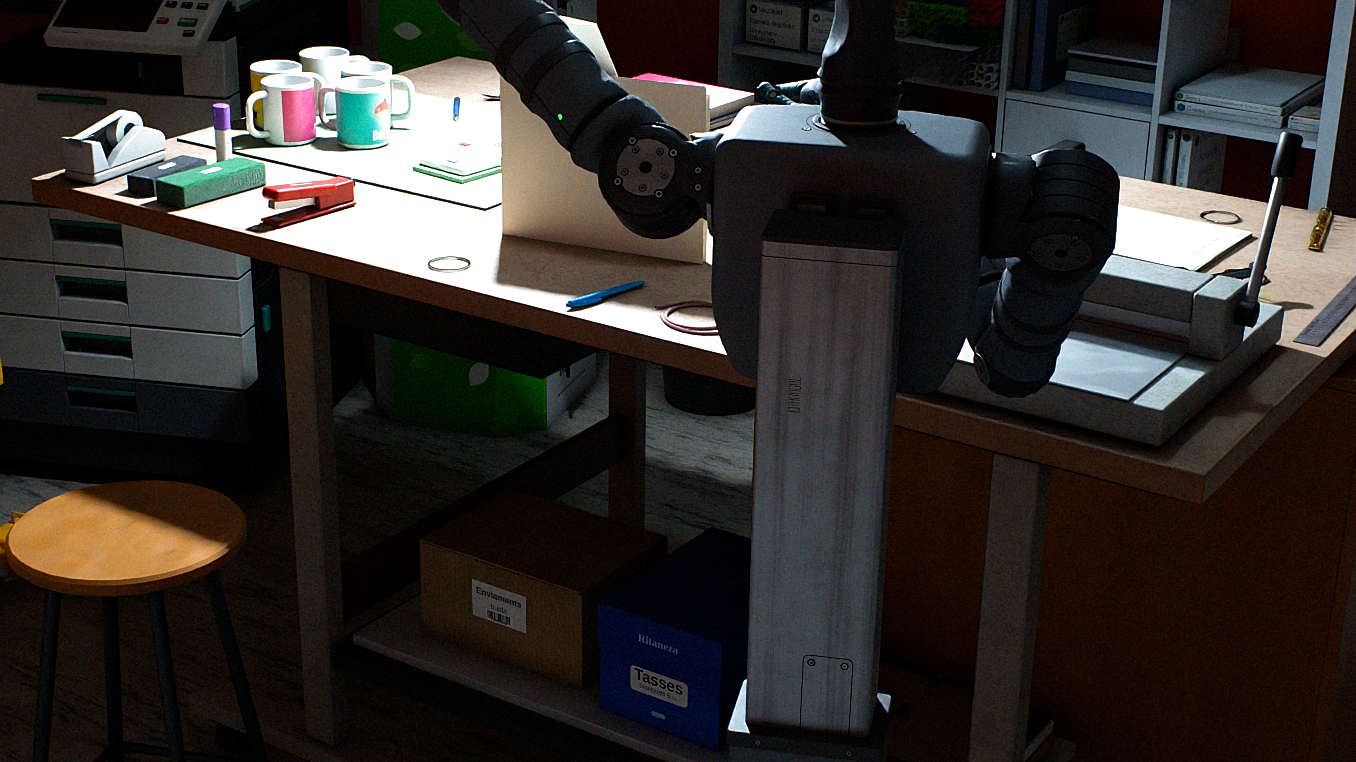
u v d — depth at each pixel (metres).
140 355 4.132
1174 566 2.760
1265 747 2.768
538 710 2.963
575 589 2.943
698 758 2.833
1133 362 2.301
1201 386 2.274
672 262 2.756
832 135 1.777
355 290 3.462
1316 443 2.595
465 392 4.546
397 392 4.602
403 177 3.082
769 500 1.765
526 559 3.027
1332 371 2.510
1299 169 4.841
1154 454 2.198
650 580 2.947
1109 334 2.382
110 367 4.156
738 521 4.196
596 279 2.686
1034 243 1.792
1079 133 4.450
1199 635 2.771
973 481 2.894
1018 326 1.931
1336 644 2.663
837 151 1.743
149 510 2.777
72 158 3.029
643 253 2.780
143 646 3.679
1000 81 4.514
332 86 3.235
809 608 1.796
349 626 3.761
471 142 3.177
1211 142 4.490
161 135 3.135
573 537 3.097
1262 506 2.662
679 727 2.874
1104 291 2.370
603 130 1.851
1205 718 2.805
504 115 2.788
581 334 2.560
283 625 3.760
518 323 2.613
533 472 3.509
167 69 3.899
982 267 2.073
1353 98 4.184
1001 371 2.019
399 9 4.268
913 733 2.777
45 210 4.054
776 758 1.842
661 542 3.097
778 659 1.820
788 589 1.793
